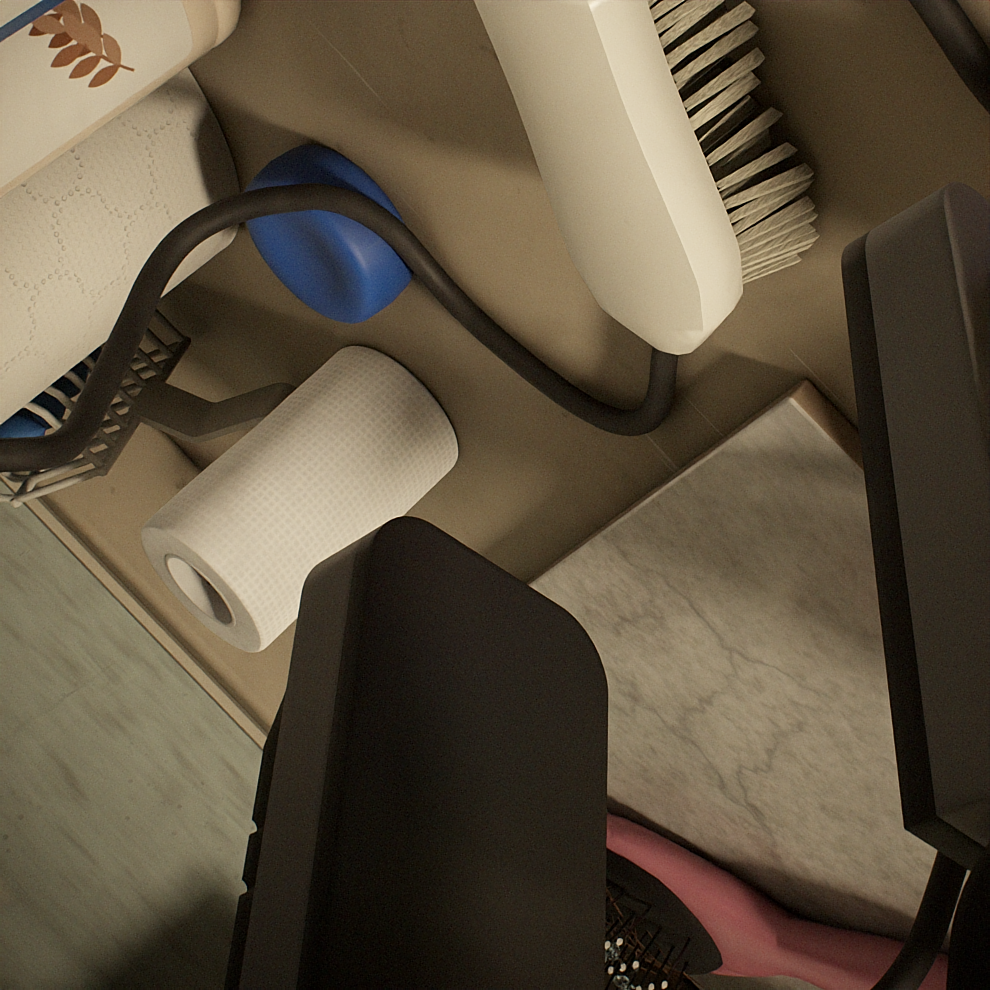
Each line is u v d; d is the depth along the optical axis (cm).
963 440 8.4
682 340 32.9
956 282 9.0
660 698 49.5
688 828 54.0
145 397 53.6
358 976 9.7
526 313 42.6
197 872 60.4
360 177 42.9
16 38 37.1
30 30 37.2
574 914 11.2
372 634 11.1
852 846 47.6
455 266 43.4
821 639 41.9
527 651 12.1
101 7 38.3
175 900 59.9
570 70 29.7
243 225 49.4
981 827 7.4
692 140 30.9
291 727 10.9
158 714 61.7
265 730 62.2
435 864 10.5
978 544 8.0
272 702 61.7
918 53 29.4
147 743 61.2
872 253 9.6
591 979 11.1
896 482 8.5
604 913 11.5
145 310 36.3
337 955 9.7
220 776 61.8
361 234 42.5
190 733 61.9
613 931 57.2
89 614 61.9
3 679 60.2
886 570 8.3
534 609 12.4
